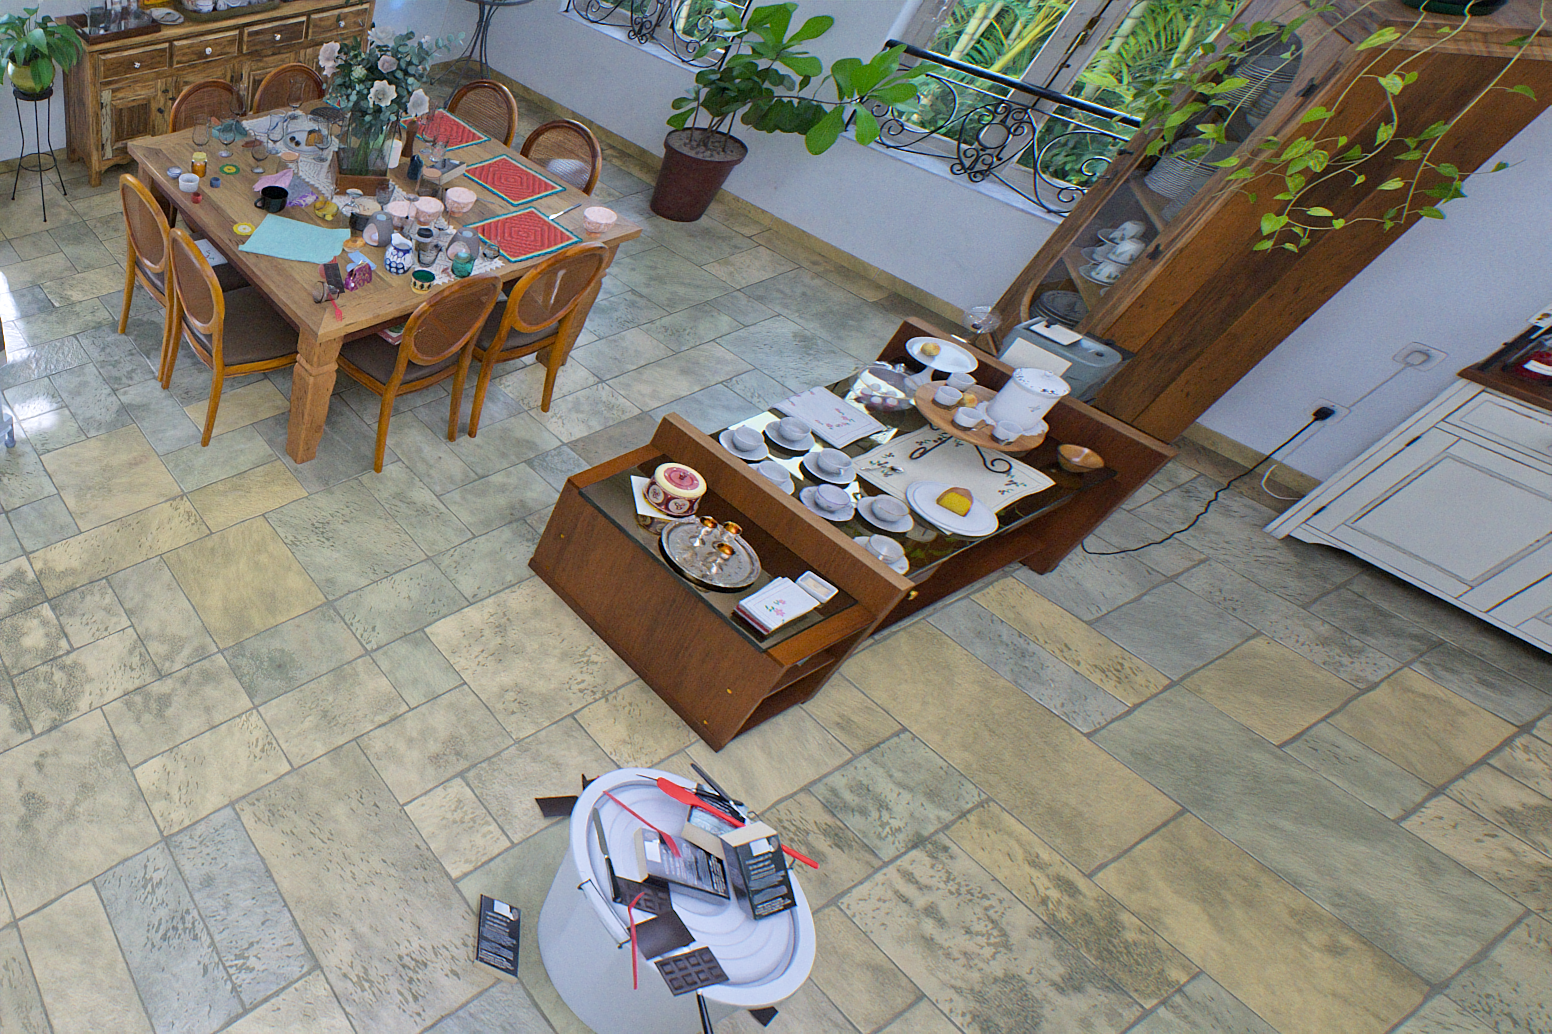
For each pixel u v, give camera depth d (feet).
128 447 13.572
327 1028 8.440
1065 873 9.712
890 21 15.810
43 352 15.137
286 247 12.939
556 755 10.304
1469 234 11.857
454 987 8.698
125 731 10.353
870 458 11.396
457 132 15.538
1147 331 12.239
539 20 21.577
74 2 18.053
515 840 9.638
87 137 18.482
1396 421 12.691
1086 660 11.465
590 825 8.042
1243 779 10.517
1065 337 11.730
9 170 19.476
